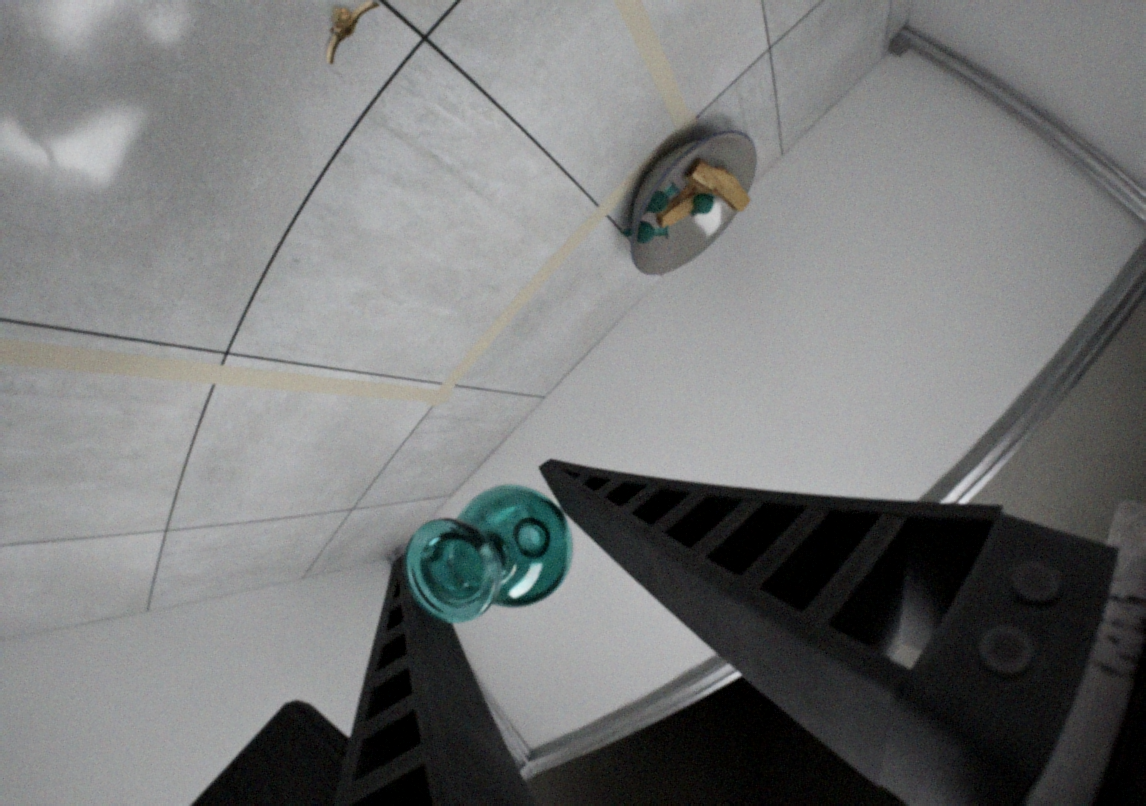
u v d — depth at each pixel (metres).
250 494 0.471
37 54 0.105
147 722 0.365
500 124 0.337
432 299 0.452
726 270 0.700
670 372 0.728
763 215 0.678
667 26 0.342
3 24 0.089
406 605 0.070
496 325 0.562
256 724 0.480
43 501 0.250
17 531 0.242
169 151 0.185
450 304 0.476
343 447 0.538
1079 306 0.442
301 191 0.270
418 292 0.431
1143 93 0.294
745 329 0.680
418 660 0.055
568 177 0.437
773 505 0.055
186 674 0.452
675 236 0.630
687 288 0.727
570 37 0.303
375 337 0.437
